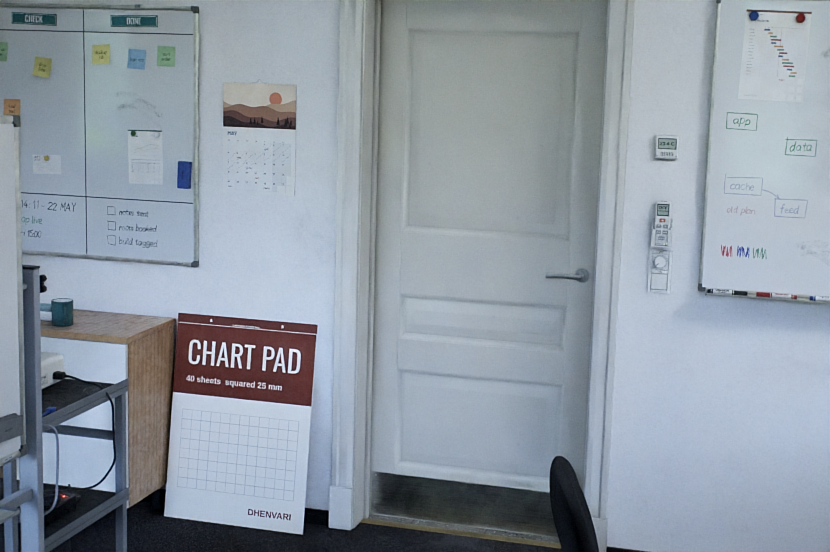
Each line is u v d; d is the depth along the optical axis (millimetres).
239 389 5098
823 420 4539
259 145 4970
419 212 5002
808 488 4589
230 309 5112
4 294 2902
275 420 5056
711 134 4479
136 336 4864
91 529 5021
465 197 4943
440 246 4993
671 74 4508
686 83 4498
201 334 5144
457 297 5006
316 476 5116
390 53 4934
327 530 5077
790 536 4632
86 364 4856
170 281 5167
